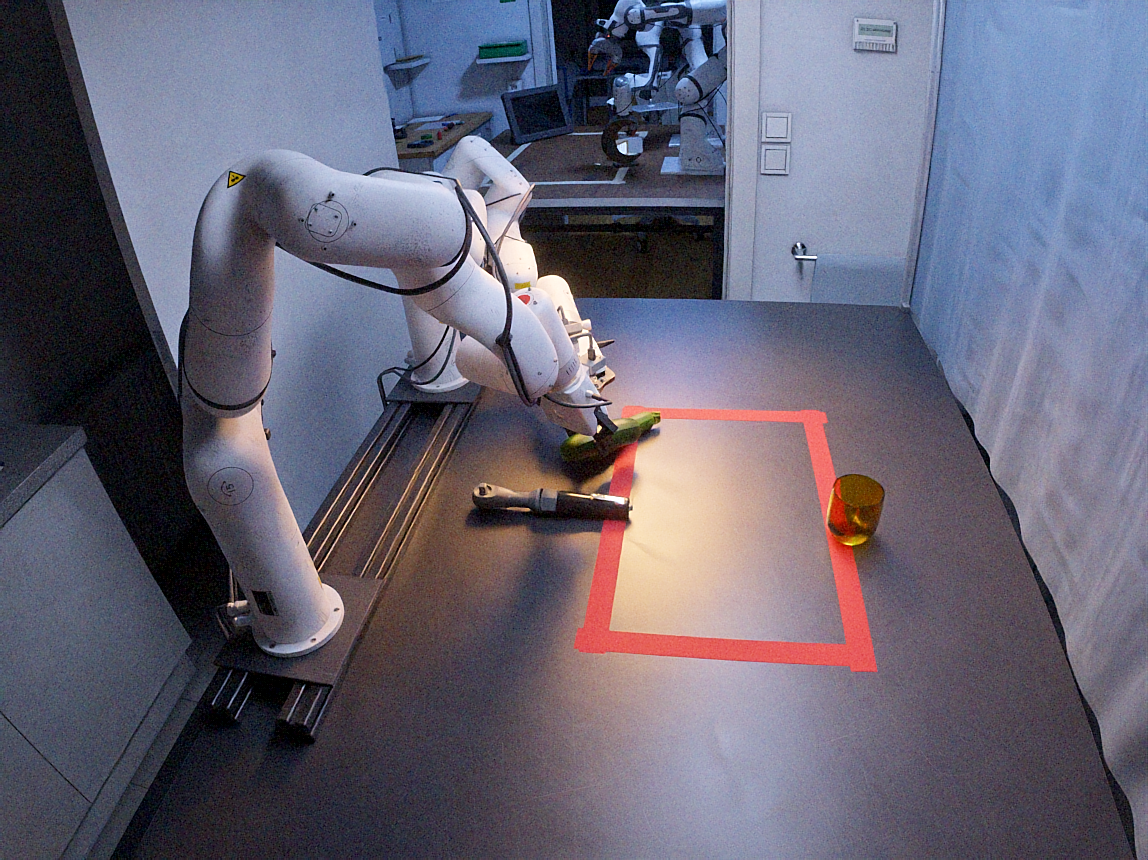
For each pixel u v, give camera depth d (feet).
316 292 5.578
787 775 2.368
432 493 3.826
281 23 4.604
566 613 3.092
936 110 4.482
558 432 4.252
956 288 4.320
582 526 3.555
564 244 15.329
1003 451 3.491
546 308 3.003
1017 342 3.399
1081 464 2.682
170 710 5.948
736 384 4.572
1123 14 2.097
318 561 3.315
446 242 2.199
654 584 3.199
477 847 2.227
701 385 4.588
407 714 2.695
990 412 3.738
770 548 3.331
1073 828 2.001
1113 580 2.323
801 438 4.040
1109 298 2.433
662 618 3.031
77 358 6.255
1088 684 2.411
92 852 4.718
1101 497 2.522
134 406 6.747
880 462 3.804
